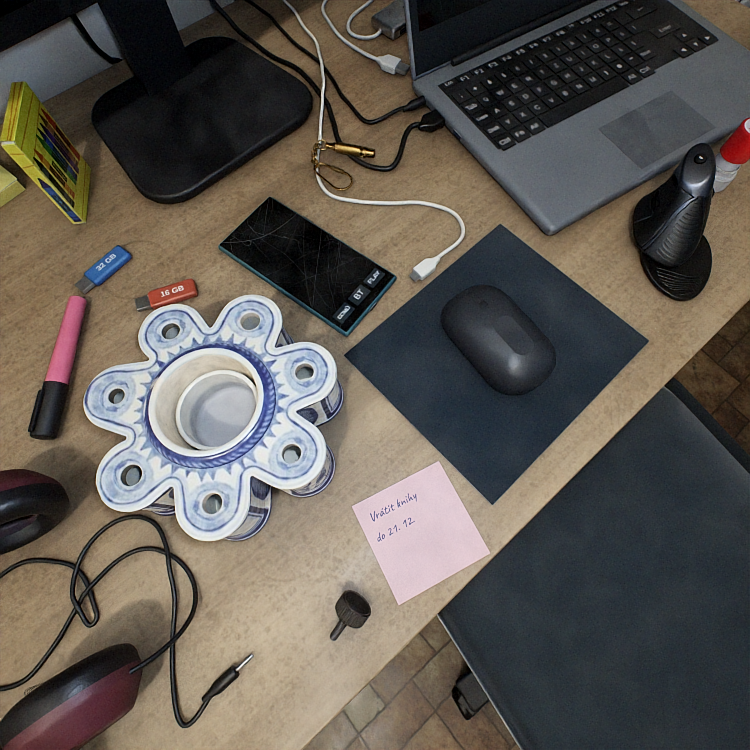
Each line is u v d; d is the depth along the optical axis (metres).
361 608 0.329
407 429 0.380
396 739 0.916
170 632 0.327
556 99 0.486
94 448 0.377
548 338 0.404
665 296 0.421
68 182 0.437
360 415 0.385
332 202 0.463
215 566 0.345
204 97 0.498
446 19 0.474
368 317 0.417
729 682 0.513
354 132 0.496
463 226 0.447
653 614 0.537
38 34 0.490
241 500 0.289
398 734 0.919
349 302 0.413
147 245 0.447
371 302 0.413
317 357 0.323
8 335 0.415
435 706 0.935
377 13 0.544
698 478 0.593
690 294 0.416
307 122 0.502
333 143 0.475
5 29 0.332
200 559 0.346
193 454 0.290
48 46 0.503
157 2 0.444
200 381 0.335
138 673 0.292
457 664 0.961
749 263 0.433
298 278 0.423
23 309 0.424
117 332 0.414
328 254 0.431
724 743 0.494
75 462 0.373
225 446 0.292
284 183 0.473
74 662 0.323
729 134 0.482
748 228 0.447
